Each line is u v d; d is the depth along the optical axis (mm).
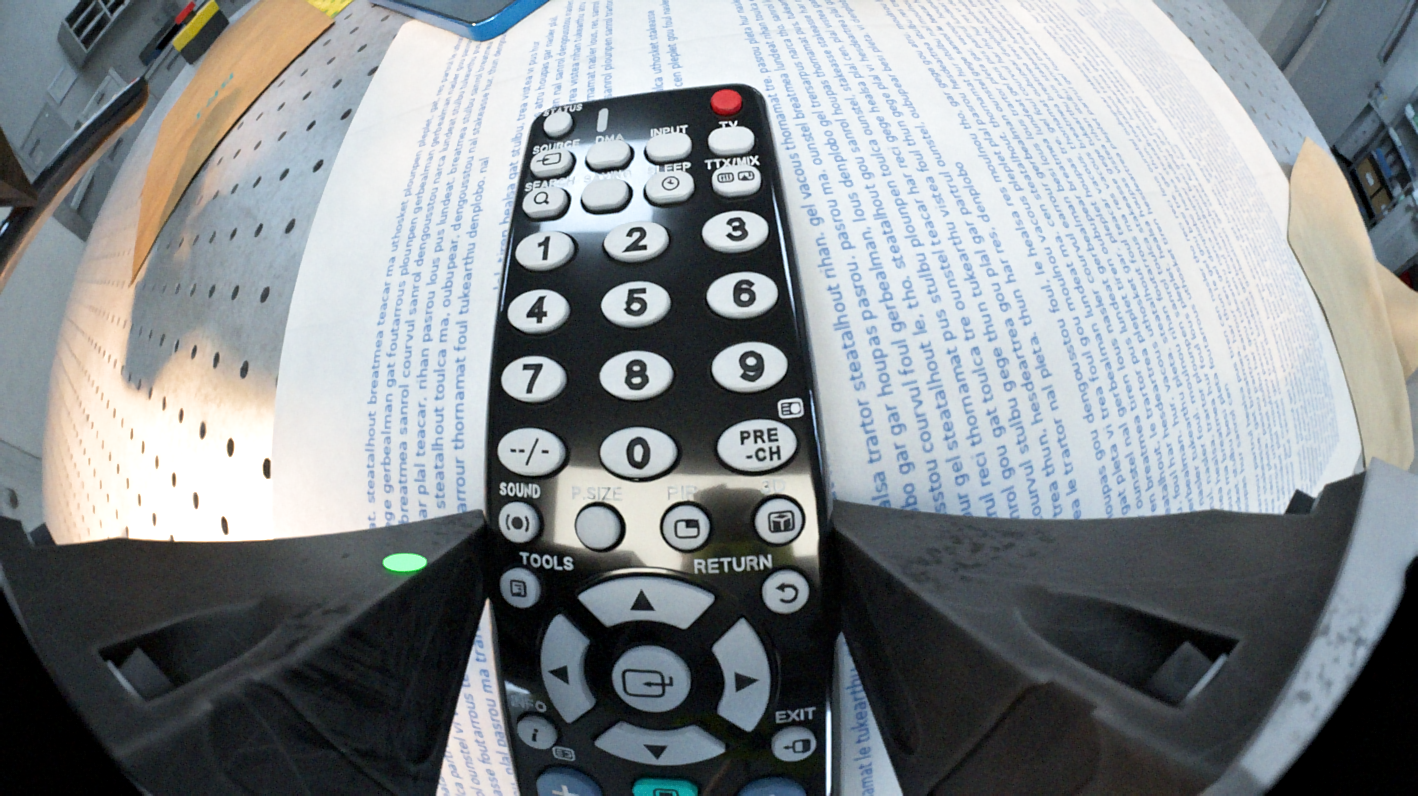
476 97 120
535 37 132
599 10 135
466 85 124
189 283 104
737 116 78
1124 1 140
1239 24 157
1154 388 64
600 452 53
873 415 72
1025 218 87
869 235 88
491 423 57
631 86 114
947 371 74
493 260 93
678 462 53
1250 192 83
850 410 73
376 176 110
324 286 94
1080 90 106
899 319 79
